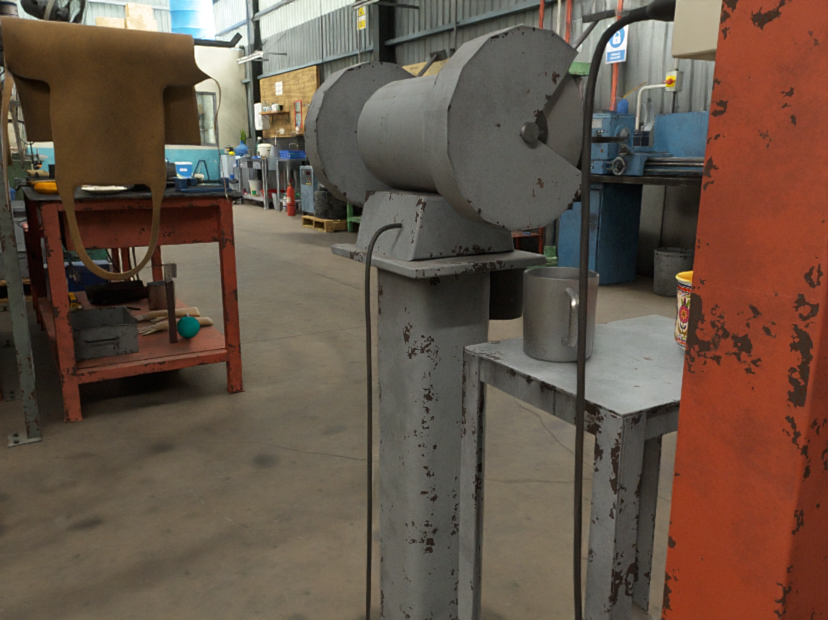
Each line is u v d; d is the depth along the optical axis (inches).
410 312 38.31
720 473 16.76
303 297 180.76
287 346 135.73
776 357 15.19
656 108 207.82
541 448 89.61
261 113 467.42
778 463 15.45
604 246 195.94
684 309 29.35
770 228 14.97
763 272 15.21
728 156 15.62
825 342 14.58
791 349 14.88
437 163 31.23
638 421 23.73
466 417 31.58
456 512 41.93
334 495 77.36
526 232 242.25
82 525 71.55
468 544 32.70
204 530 70.41
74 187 84.60
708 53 16.08
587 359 29.26
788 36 14.22
